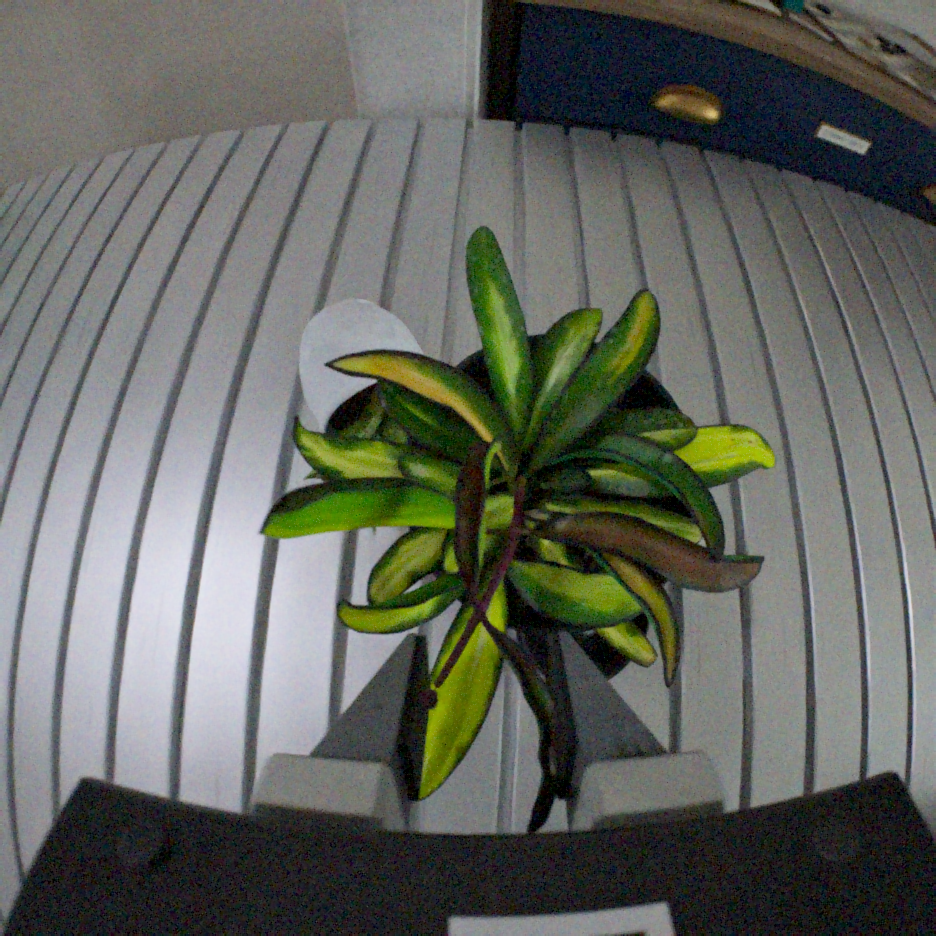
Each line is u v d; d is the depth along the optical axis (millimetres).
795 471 339
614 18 400
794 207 445
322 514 98
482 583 139
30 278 392
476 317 148
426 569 134
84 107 773
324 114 913
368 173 430
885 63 375
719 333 377
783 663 291
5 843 218
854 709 279
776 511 327
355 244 396
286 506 97
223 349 359
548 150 449
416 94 500
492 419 145
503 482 175
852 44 397
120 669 286
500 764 271
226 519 314
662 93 482
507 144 451
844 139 474
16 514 308
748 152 540
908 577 311
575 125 548
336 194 419
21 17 438
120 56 675
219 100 846
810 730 281
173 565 302
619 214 419
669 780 63
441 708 120
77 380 350
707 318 388
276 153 444
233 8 639
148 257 394
